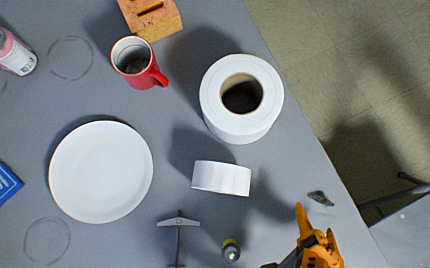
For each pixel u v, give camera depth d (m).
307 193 0.732
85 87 0.775
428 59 1.571
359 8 1.618
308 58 1.574
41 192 0.733
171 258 0.708
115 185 0.729
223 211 0.725
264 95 0.661
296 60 1.572
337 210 0.725
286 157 0.746
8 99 0.770
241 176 0.646
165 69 0.783
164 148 0.750
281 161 0.744
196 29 0.801
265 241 0.714
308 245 0.596
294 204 0.727
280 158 0.745
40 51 0.791
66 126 0.759
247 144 0.751
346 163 1.485
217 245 0.712
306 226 0.614
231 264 0.706
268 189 0.733
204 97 0.661
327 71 1.562
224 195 0.731
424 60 1.570
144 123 0.760
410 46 1.583
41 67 0.784
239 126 0.650
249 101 0.769
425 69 1.562
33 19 0.805
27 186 0.735
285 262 0.596
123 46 0.714
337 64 1.568
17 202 0.729
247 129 0.649
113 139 0.745
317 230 0.602
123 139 0.744
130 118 0.762
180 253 0.709
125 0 0.743
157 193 0.732
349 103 1.534
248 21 0.805
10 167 0.743
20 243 0.714
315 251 0.584
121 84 0.777
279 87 0.665
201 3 0.813
